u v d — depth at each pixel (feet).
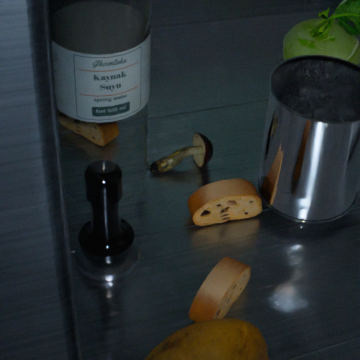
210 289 2.017
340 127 2.129
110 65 1.990
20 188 0.533
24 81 0.479
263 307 2.139
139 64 2.067
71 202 2.325
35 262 0.586
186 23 3.249
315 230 2.412
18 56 0.466
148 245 2.245
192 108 2.787
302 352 2.037
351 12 2.755
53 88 0.503
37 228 0.564
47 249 0.583
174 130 2.679
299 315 2.138
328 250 2.353
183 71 2.966
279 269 2.260
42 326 0.638
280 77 2.324
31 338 0.641
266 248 2.317
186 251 2.253
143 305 2.073
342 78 2.403
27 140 0.509
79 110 2.070
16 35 0.456
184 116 2.749
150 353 1.764
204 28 3.238
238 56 3.113
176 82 2.902
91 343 1.948
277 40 3.259
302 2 3.462
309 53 2.905
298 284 2.227
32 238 0.568
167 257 2.222
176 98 2.824
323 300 2.195
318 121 2.100
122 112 2.111
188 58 3.042
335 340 2.086
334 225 2.443
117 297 2.078
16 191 0.533
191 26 3.234
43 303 0.620
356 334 2.114
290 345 2.053
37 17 0.457
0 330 0.617
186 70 2.975
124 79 2.045
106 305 2.050
